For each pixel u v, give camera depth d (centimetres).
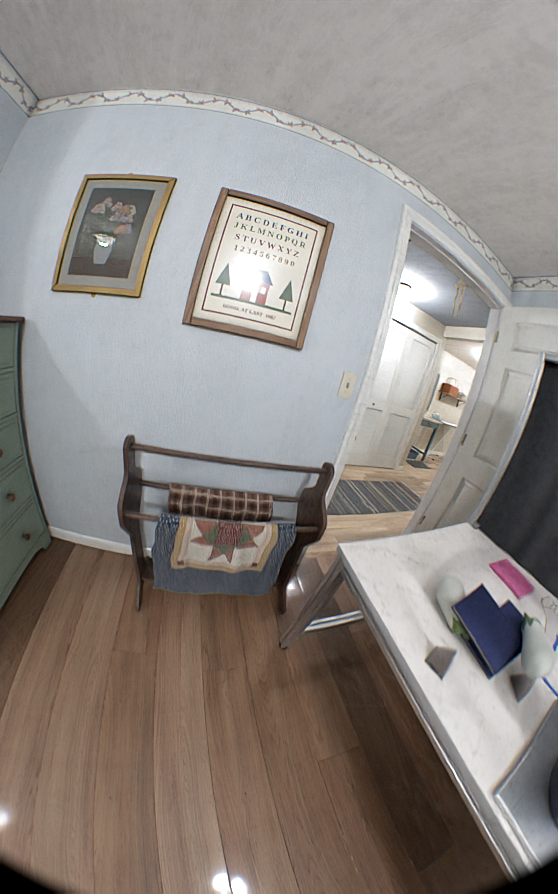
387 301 86.3
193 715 41.5
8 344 50.4
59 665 37.7
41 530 78.0
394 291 85.6
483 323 196.5
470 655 25.3
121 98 28.1
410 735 34.6
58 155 33.2
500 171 36.8
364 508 212.8
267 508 96.3
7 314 53.0
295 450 103.4
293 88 34.2
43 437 74.5
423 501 160.2
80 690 33.7
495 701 13.7
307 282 78.3
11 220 38.2
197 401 86.5
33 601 53.9
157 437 87.7
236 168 56.4
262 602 101.3
